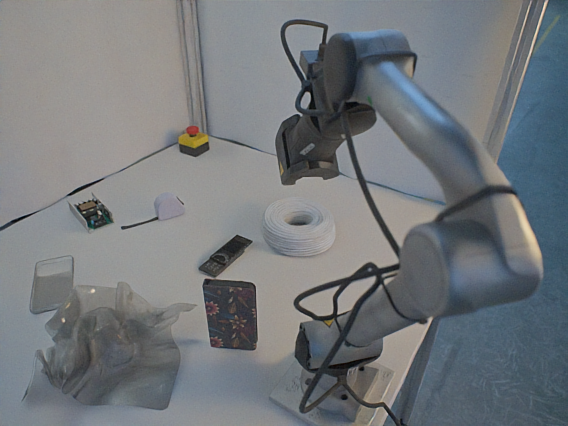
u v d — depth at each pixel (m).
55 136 1.098
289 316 0.819
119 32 1.154
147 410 0.658
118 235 1.025
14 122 0.990
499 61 0.943
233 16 1.249
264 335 0.781
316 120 0.528
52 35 1.014
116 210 1.114
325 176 0.666
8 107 0.969
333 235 0.995
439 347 1.877
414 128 0.325
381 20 1.026
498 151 0.975
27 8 0.951
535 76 5.323
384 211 1.123
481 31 0.932
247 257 0.963
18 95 0.979
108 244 0.996
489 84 0.975
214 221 1.078
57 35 1.022
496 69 0.953
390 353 0.751
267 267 0.936
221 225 1.064
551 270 2.307
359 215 1.107
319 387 0.654
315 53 0.643
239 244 0.974
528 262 0.283
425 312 0.306
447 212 0.294
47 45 1.014
